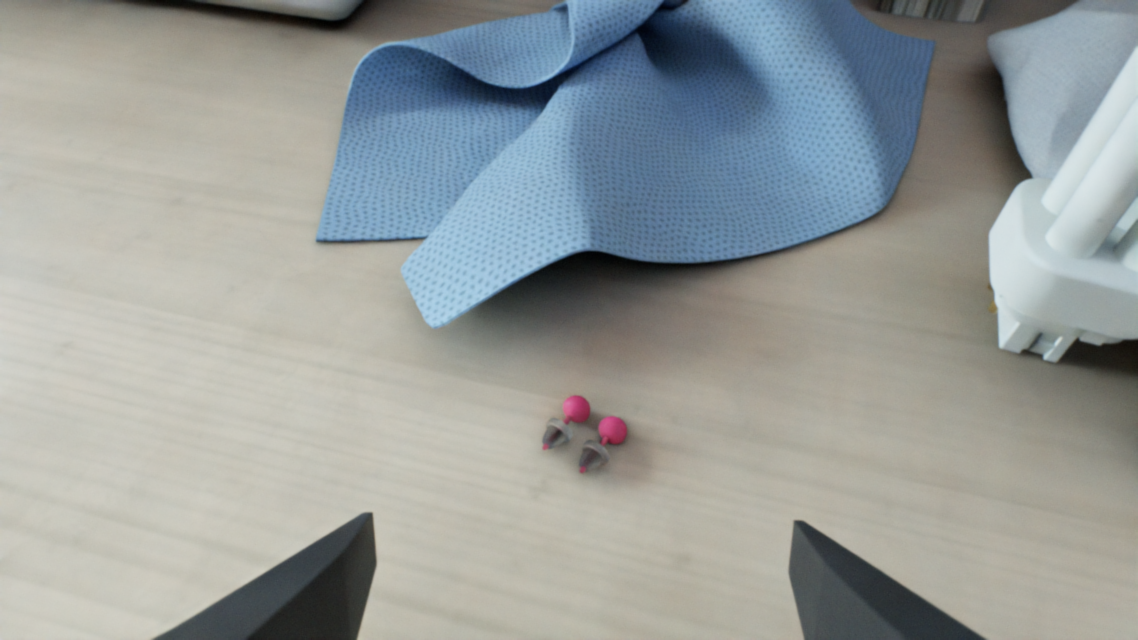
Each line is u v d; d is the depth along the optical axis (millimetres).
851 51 263
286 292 192
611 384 173
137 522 149
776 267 200
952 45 283
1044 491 156
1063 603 140
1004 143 240
